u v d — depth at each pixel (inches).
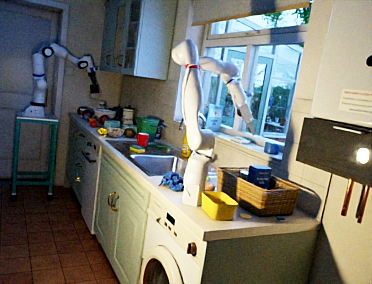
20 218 123.87
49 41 157.89
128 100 155.52
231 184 63.52
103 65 151.15
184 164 91.57
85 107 146.02
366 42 41.72
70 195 153.09
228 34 100.47
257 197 57.61
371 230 52.27
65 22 148.56
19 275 91.09
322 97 47.07
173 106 114.22
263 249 55.31
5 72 153.11
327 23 61.37
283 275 58.86
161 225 66.62
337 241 57.36
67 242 111.82
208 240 49.75
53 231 117.81
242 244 53.00
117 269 86.68
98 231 104.51
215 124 98.51
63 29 148.80
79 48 153.89
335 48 45.61
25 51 154.86
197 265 54.34
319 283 60.10
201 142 56.33
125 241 82.54
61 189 158.88
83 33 153.29
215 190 69.40
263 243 55.02
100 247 111.01
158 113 124.91
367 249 52.68
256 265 55.38
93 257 105.13
